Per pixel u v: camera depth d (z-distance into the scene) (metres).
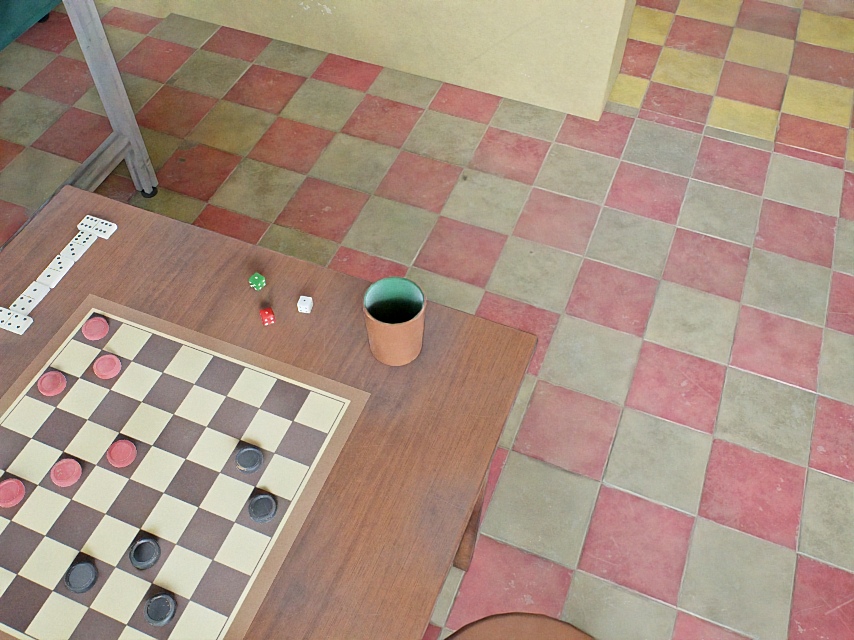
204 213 2.126
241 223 2.104
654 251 2.053
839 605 1.510
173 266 1.053
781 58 2.562
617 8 2.075
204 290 1.029
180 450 0.889
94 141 2.298
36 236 1.084
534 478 1.665
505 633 1.042
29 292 1.015
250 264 1.056
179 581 0.800
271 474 0.872
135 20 2.669
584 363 1.841
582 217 2.125
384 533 0.832
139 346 0.974
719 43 2.609
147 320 0.998
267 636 0.769
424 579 0.803
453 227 2.100
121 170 2.225
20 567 0.808
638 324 1.911
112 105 1.910
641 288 1.978
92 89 2.443
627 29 2.323
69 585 0.789
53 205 1.120
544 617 1.055
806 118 2.380
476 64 2.377
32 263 1.055
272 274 1.046
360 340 0.982
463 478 0.871
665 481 1.663
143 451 0.888
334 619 0.779
